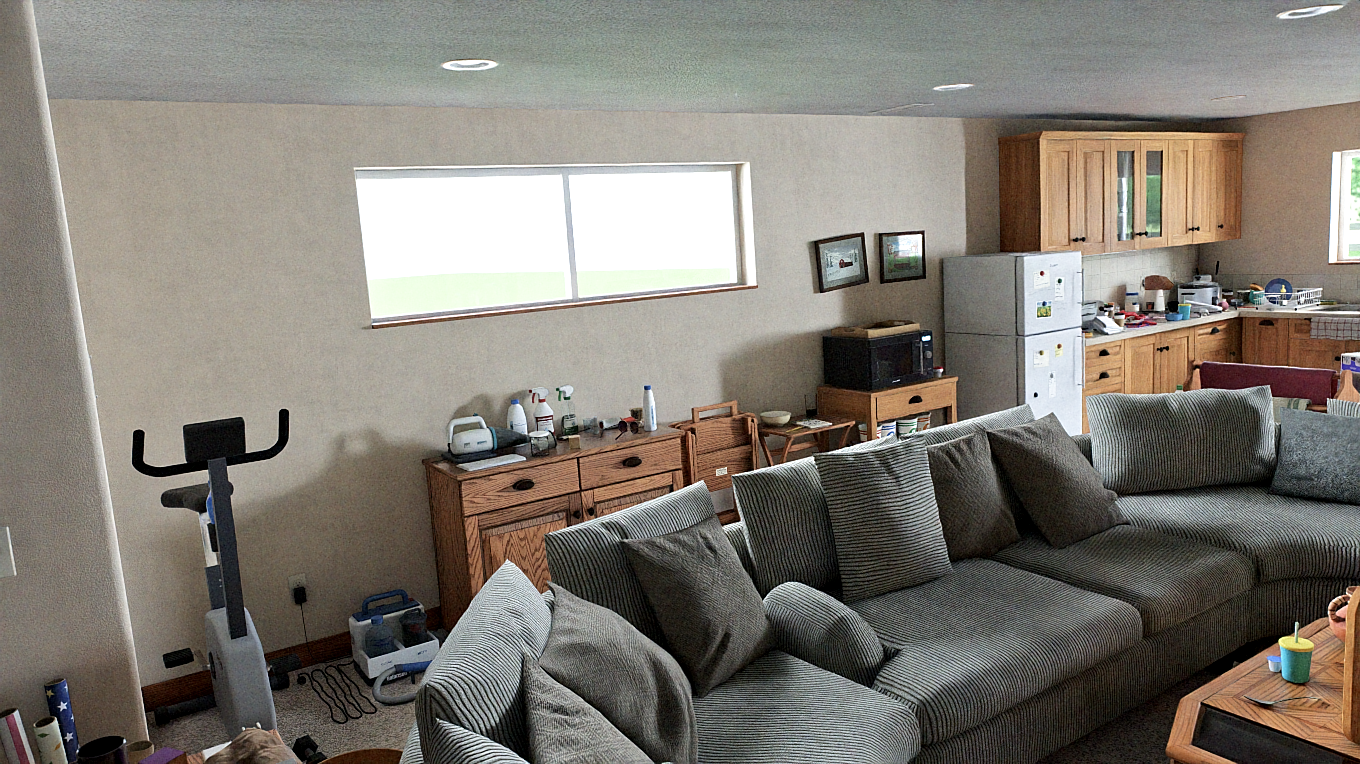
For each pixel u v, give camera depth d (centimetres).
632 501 442.2
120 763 180.1
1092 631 288.2
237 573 305.0
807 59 362.8
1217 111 676.1
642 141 478.1
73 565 220.9
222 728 358.2
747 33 308.7
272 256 387.2
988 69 416.4
